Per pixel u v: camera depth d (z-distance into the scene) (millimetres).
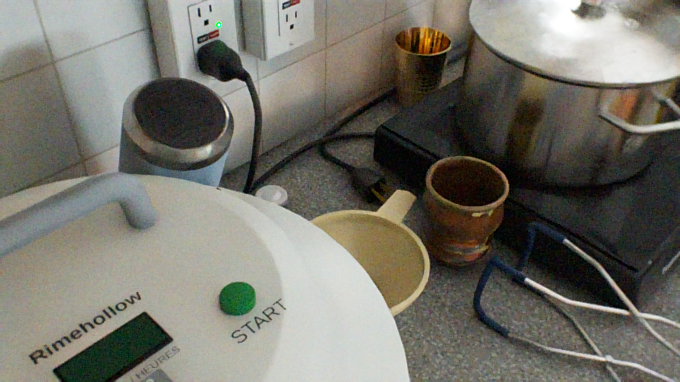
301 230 448
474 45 703
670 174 735
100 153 660
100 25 593
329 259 427
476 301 629
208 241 369
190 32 623
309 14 726
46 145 613
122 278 346
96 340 318
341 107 913
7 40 541
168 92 501
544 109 656
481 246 680
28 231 320
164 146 475
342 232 671
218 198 399
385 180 775
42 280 344
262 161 831
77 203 333
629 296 643
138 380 303
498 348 635
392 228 663
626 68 622
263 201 477
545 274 707
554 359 629
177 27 610
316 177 812
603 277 654
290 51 785
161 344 315
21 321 324
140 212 365
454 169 692
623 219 679
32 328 321
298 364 318
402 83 904
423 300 675
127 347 313
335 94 889
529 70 637
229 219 383
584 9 672
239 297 333
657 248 650
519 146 695
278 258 363
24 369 305
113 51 615
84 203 335
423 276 605
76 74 599
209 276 350
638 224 674
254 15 688
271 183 801
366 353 373
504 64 660
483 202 701
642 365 627
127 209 362
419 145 760
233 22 654
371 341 381
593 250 652
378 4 862
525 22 667
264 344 320
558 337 647
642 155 702
